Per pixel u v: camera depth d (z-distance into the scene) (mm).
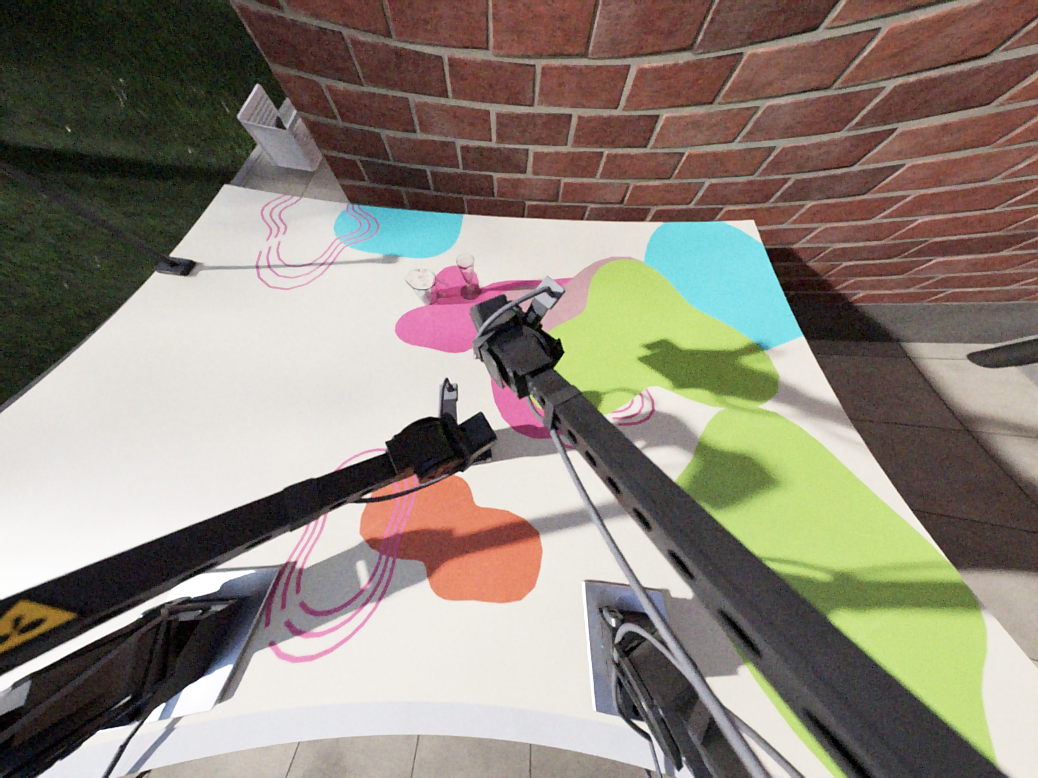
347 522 589
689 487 627
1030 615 1249
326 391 710
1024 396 1582
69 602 191
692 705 335
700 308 837
